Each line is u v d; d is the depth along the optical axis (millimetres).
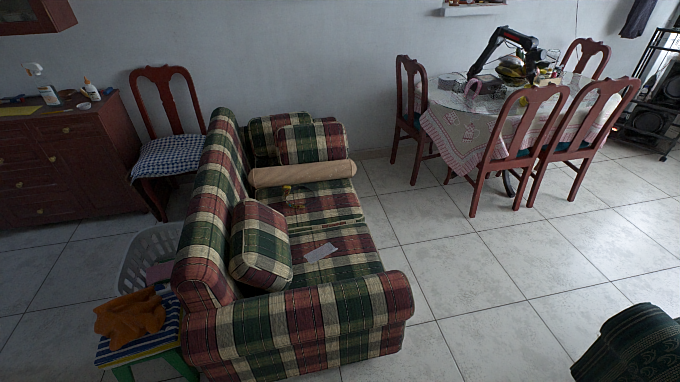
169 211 2547
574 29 2749
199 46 2227
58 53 2080
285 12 2214
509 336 1717
